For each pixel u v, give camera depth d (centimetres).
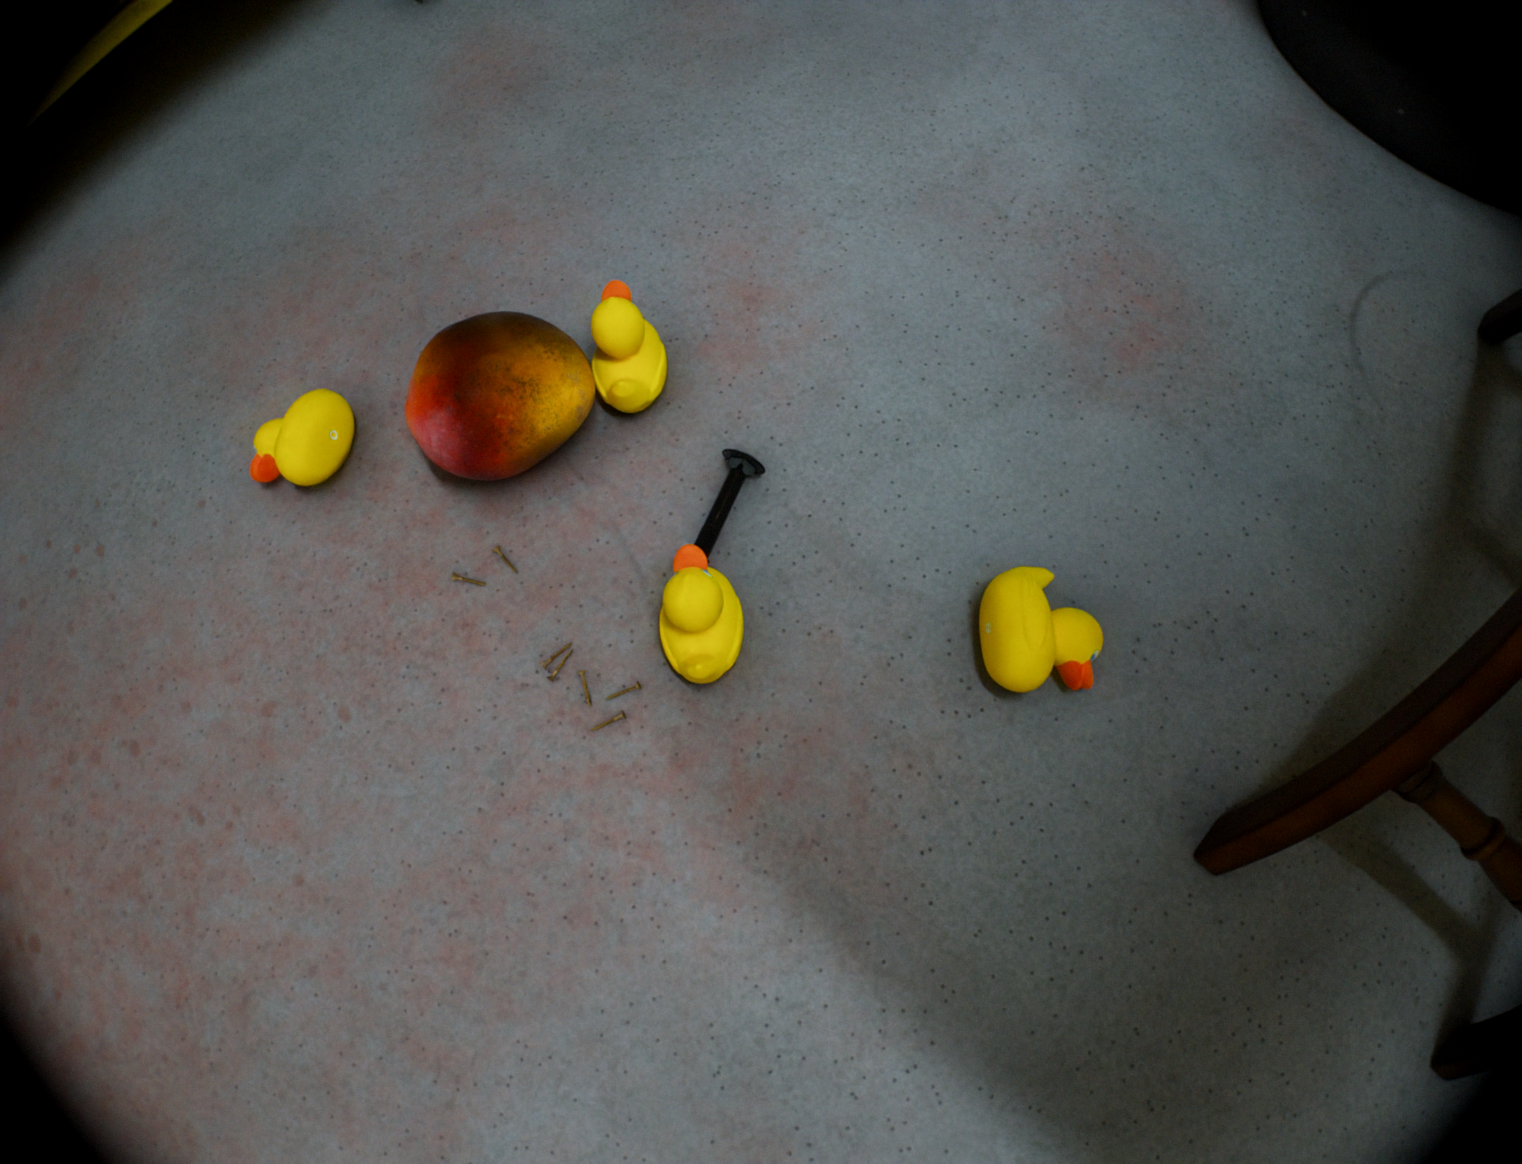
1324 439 61.6
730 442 64.2
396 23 84.1
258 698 59.7
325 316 70.8
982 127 73.5
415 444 65.8
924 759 55.7
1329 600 57.5
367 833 56.1
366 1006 52.4
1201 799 53.7
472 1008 52.1
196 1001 52.7
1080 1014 50.0
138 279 74.5
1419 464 60.5
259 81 83.0
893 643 58.4
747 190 72.3
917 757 55.8
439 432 55.0
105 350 71.8
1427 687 39.9
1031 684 52.7
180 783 57.9
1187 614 57.9
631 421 65.3
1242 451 61.7
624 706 58.0
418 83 80.2
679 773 56.3
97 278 75.2
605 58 79.3
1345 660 56.0
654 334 63.8
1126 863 52.8
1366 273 66.6
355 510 64.3
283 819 56.7
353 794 57.0
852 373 65.6
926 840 54.0
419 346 69.0
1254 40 76.7
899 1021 50.6
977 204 70.5
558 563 61.8
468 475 58.4
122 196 79.0
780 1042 50.6
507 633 60.3
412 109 78.9
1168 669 56.7
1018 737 55.8
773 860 54.2
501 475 59.3
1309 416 62.3
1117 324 65.8
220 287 73.0
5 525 66.4
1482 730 53.6
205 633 61.7
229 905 54.9
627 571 61.3
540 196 73.6
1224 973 50.1
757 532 61.7
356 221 74.3
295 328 70.6
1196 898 51.7
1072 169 71.4
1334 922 50.5
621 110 76.6
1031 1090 48.7
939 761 55.6
